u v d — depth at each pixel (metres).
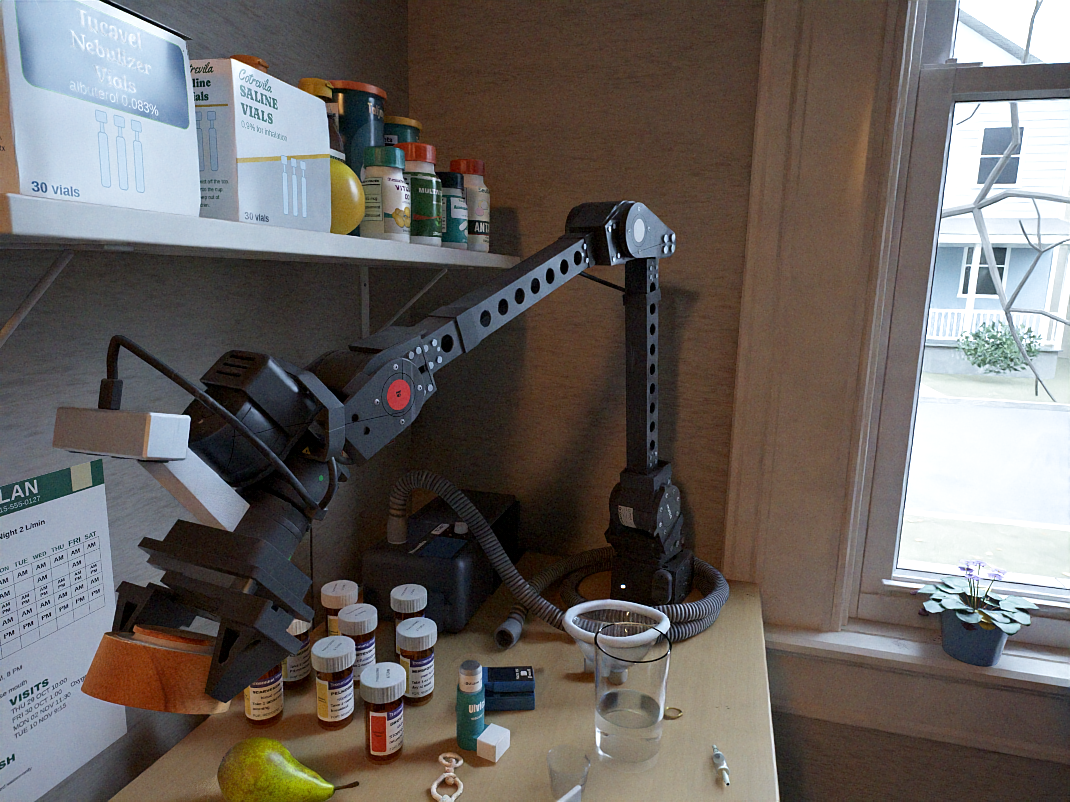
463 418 1.207
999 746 1.030
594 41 1.044
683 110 1.026
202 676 0.393
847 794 1.130
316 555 0.969
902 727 1.064
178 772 0.639
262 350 0.825
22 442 0.548
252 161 0.486
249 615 0.386
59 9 0.343
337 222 0.640
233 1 0.737
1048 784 1.042
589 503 1.169
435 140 1.138
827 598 1.068
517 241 1.128
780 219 0.992
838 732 1.117
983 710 1.034
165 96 0.410
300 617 0.451
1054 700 1.005
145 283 0.653
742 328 1.029
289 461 0.474
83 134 0.359
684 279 1.066
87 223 0.350
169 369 0.398
